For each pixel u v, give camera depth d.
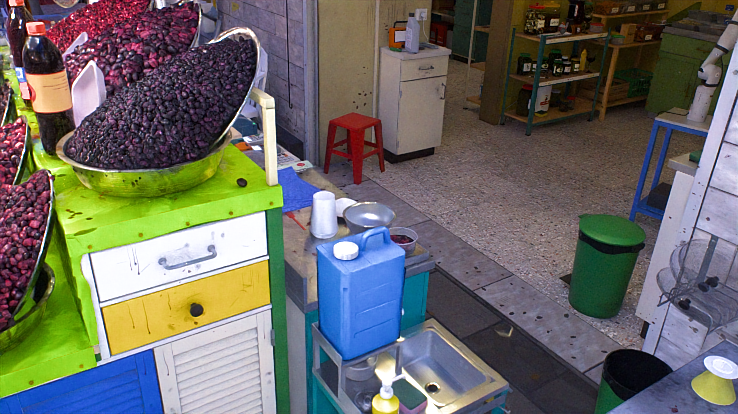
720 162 1.932
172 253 1.304
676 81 5.645
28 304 1.409
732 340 2.031
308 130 4.447
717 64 5.299
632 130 5.662
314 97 4.416
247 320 1.495
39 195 1.249
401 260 1.460
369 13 4.335
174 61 1.416
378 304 1.479
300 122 4.522
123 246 1.235
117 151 1.251
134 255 1.256
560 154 5.039
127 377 1.375
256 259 1.435
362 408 1.503
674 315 2.202
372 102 4.663
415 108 4.543
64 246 1.252
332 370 1.645
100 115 1.330
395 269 1.461
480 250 3.577
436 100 4.628
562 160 4.919
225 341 1.493
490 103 5.617
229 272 1.407
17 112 1.800
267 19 4.606
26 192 1.258
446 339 1.780
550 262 3.481
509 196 4.266
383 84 4.567
